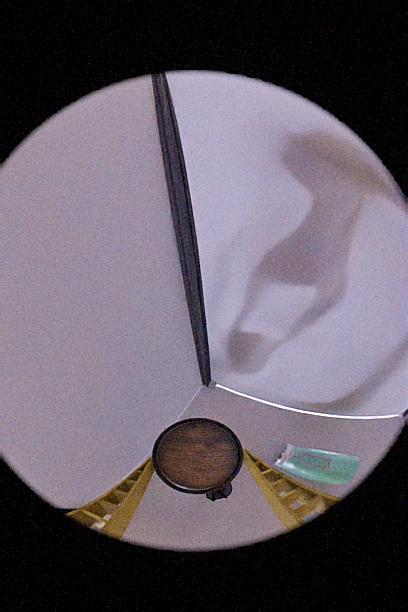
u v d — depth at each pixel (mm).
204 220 144
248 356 223
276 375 207
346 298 88
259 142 52
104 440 103
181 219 138
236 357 241
